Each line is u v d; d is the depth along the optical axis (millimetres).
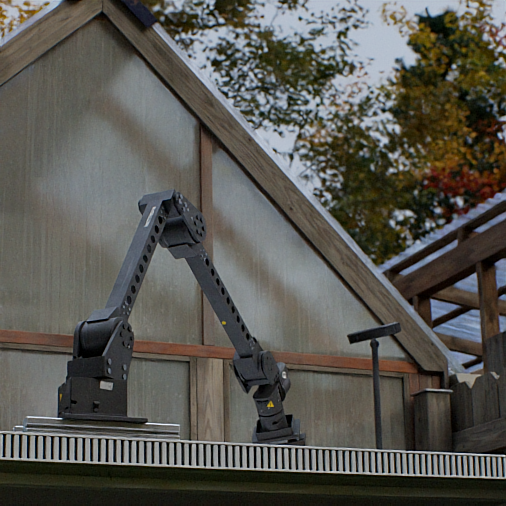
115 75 3730
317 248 3832
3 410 3374
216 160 3798
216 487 1923
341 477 2011
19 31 3621
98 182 3630
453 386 3850
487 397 3660
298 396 3728
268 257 3793
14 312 3447
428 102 38308
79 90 3672
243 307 3723
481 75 38520
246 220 3792
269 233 3813
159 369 3576
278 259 3805
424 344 3905
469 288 6624
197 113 3773
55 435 1801
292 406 3713
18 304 3456
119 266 3598
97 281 3562
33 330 3456
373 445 3790
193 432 3561
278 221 3834
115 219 3625
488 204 5481
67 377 1929
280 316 3764
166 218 2209
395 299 3899
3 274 3458
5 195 3511
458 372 3952
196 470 1898
